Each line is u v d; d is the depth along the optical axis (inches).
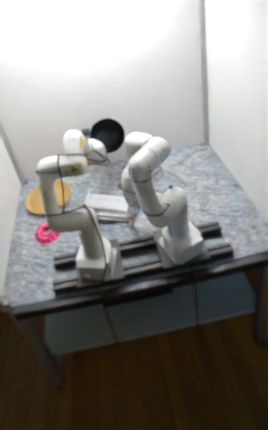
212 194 58.10
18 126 64.83
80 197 63.95
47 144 67.64
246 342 61.77
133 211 49.96
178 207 41.58
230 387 57.08
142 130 68.55
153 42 59.44
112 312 63.16
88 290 46.29
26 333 50.80
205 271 45.53
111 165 71.09
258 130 47.02
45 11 54.75
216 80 58.91
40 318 73.76
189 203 57.27
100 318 62.51
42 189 41.80
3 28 55.34
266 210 49.86
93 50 58.93
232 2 46.02
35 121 64.70
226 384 57.40
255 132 48.12
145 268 46.01
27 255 53.89
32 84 60.83
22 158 68.65
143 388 58.63
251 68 44.99
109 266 44.96
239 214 53.04
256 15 40.44
